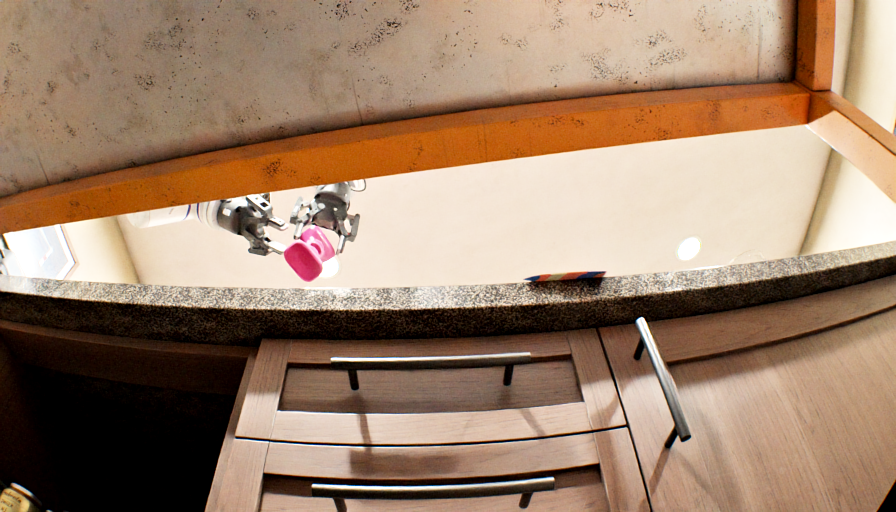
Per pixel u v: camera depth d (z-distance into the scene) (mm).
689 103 394
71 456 760
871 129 295
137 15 405
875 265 546
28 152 476
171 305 597
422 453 456
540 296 584
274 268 2179
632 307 575
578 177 1923
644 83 425
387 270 2162
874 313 500
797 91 384
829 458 344
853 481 302
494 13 403
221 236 2107
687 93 410
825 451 354
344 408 519
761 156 1834
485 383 538
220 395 678
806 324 519
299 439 475
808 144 1786
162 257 2179
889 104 1305
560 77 427
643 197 1956
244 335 612
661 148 1846
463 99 441
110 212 467
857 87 1522
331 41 419
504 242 2078
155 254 2173
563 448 444
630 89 428
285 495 424
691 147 1836
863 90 1480
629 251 2088
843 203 1701
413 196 1986
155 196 456
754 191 1920
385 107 447
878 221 1431
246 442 469
